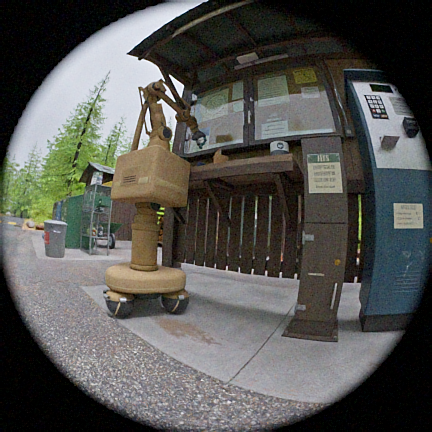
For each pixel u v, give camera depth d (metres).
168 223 1.829
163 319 0.970
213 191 1.304
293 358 0.604
